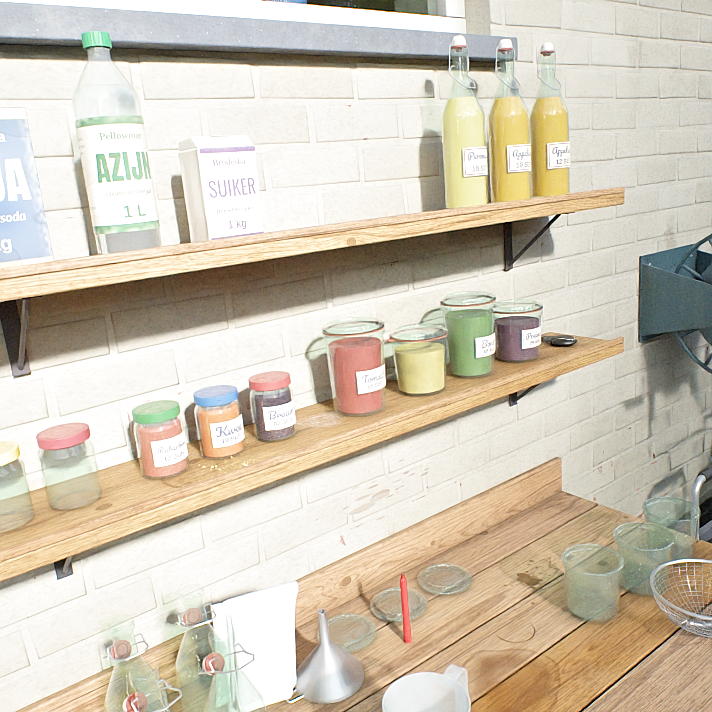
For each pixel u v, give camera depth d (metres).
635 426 1.979
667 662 1.134
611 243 1.777
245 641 1.024
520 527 1.605
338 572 1.353
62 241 0.979
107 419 1.054
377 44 1.210
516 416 1.650
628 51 1.704
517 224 1.549
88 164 0.878
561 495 1.742
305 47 1.126
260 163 1.148
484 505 1.590
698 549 1.449
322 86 1.198
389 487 1.431
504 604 1.326
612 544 1.499
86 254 1.001
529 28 1.487
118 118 0.864
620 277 1.827
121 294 1.040
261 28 1.075
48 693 1.060
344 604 1.372
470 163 1.250
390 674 1.166
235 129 1.113
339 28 1.160
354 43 1.182
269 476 1.003
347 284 1.290
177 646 1.161
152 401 1.028
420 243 1.384
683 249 1.979
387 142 1.302
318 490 1.320
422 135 1.347
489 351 1.334
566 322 1.715
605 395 1.861
